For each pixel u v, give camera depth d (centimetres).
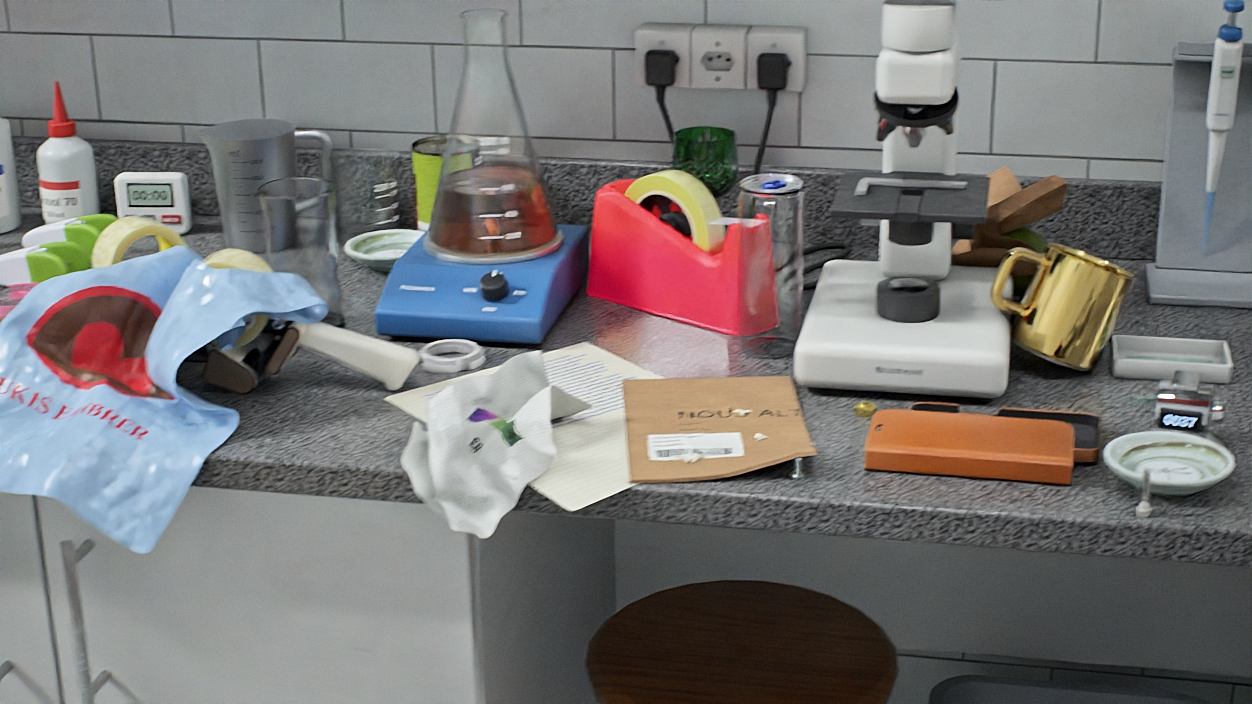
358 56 210.8
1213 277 190.4
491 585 165.1
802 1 198.8
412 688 163.7
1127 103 195.7
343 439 158.7
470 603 159.6
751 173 204.1
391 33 209.1
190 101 216.8
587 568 203.6
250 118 216.0
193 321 160.5
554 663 190.8
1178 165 189.0
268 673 166.2
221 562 163.1
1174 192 190.0
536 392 160.0
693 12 201.5
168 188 210.1
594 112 207.6
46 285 167.3
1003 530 144.3
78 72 218.3
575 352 176.4
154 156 217.6
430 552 158.6
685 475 150.0
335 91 212.8
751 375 170.6
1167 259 192.5
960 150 200.9
